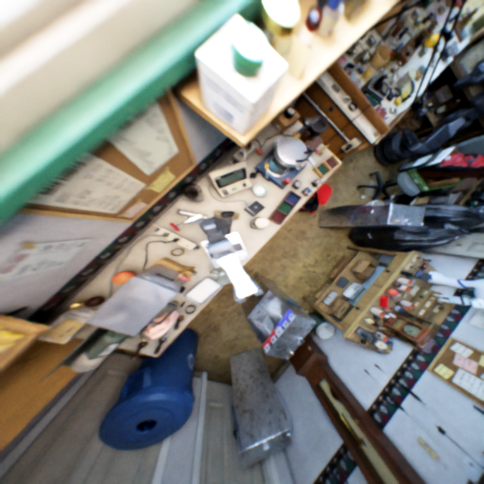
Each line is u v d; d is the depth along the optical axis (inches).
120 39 6.53
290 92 12.36
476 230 46.46
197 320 66.48
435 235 52.85
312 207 67.38
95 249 19.20
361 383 55.68
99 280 26.10
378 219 48.59
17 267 12.00
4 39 4.92
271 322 53.79
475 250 55.70
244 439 44.14
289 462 54.23
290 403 67.07
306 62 11.38
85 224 14.29
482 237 56.70
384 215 46.87
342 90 32.50
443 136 59.53
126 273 25.26
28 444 32.81
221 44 7.82
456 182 57.13
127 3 5.93
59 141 6.92
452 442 37.01
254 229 32.52
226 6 8.00
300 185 32.51
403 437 42.07
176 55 7.70
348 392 54.63
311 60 12.50
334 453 48.55
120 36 6.46
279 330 41.66
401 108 37.44
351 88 31.51
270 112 12.13
